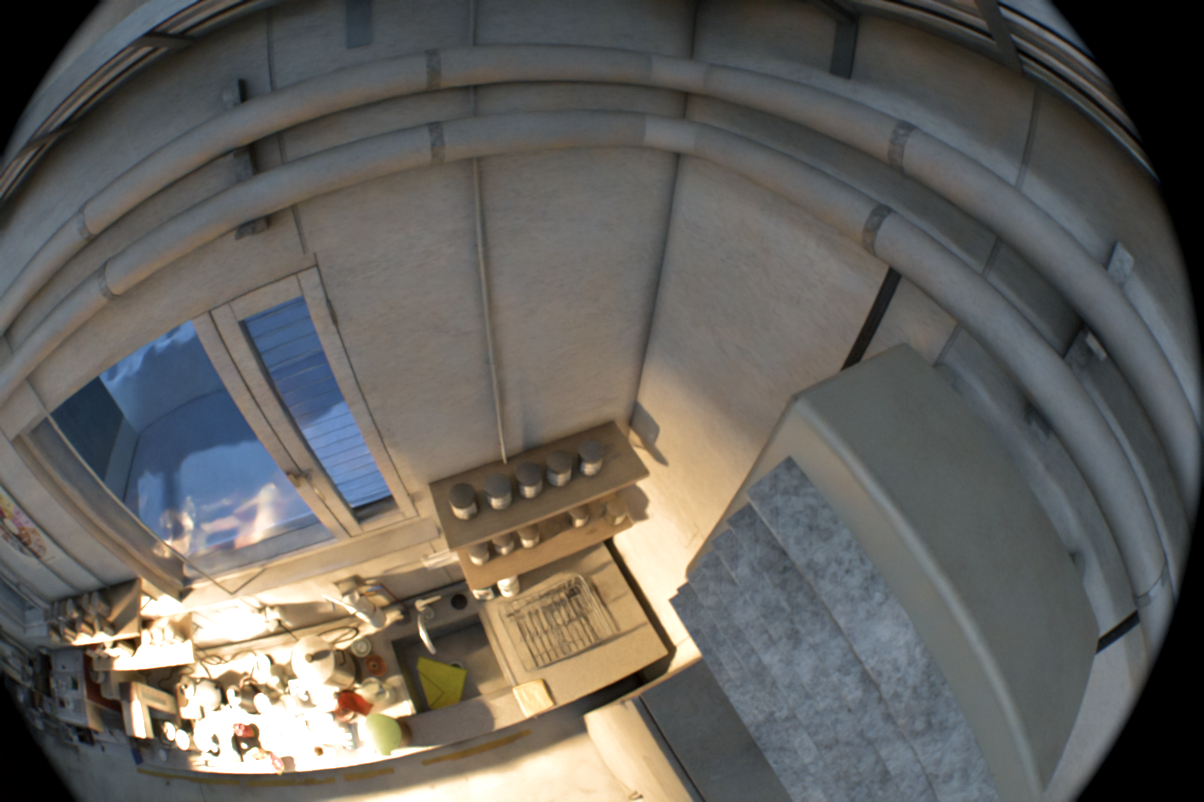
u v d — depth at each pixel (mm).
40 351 215
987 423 348
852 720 235
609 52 464
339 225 571
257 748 954
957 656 158
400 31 379
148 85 180
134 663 708
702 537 1164
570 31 481
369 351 774
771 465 328
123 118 182
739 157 508
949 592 175
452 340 857
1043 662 106
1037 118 119
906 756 167
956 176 232
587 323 998
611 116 558
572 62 454
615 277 933
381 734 1088
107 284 288
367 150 437
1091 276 115
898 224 338
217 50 231
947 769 120
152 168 248
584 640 1583
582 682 1457
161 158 250
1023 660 117
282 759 993
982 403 351
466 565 1306
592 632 1608
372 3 318
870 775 194
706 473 1060
